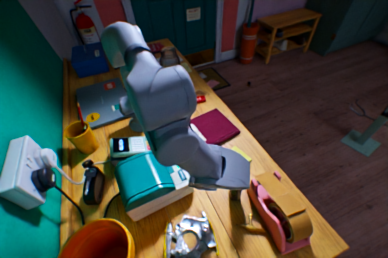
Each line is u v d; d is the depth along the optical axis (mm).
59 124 772
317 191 1341
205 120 780
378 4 2233
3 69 550
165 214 561
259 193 574
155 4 1841
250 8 2162
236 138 733
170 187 511
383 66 2269
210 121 775
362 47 2579
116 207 582
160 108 217
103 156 710
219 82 2236
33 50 797
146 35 1983
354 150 1544
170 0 1875
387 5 2317
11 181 391
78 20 1577
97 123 800
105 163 689
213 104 867
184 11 1985
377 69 2239
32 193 414
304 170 1451
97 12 1699
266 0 2252
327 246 490
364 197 1301
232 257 483
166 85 217
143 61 255
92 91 950
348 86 2072
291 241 448
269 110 1896
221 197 586
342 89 2046
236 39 2432
